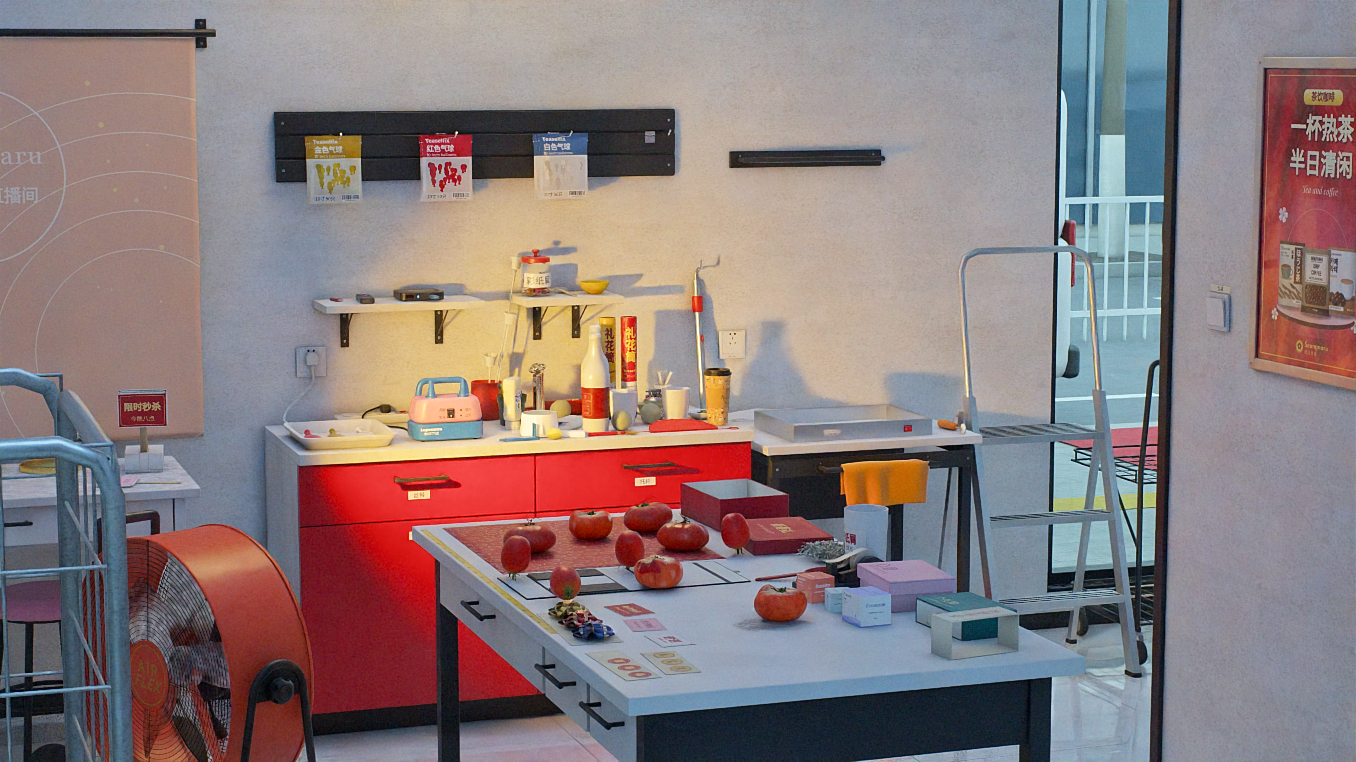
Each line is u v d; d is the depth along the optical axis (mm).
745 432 6912
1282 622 5471
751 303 7474
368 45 6986
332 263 7030
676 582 4544
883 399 7662
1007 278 7752
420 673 6704
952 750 4038
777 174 7450
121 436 6822
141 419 6503
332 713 6707
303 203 6981
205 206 6890
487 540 5027
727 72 7355
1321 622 5325
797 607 4274
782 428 7095
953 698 4026
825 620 4308
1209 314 5681
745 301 7467
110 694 2295
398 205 7073
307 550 6556
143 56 6712
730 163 7382
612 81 7240
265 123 6917
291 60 6919
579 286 7285
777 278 7492
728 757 3905
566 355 7299
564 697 4269
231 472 7009
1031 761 4081
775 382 7533
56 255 6700
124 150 6727
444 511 6668
